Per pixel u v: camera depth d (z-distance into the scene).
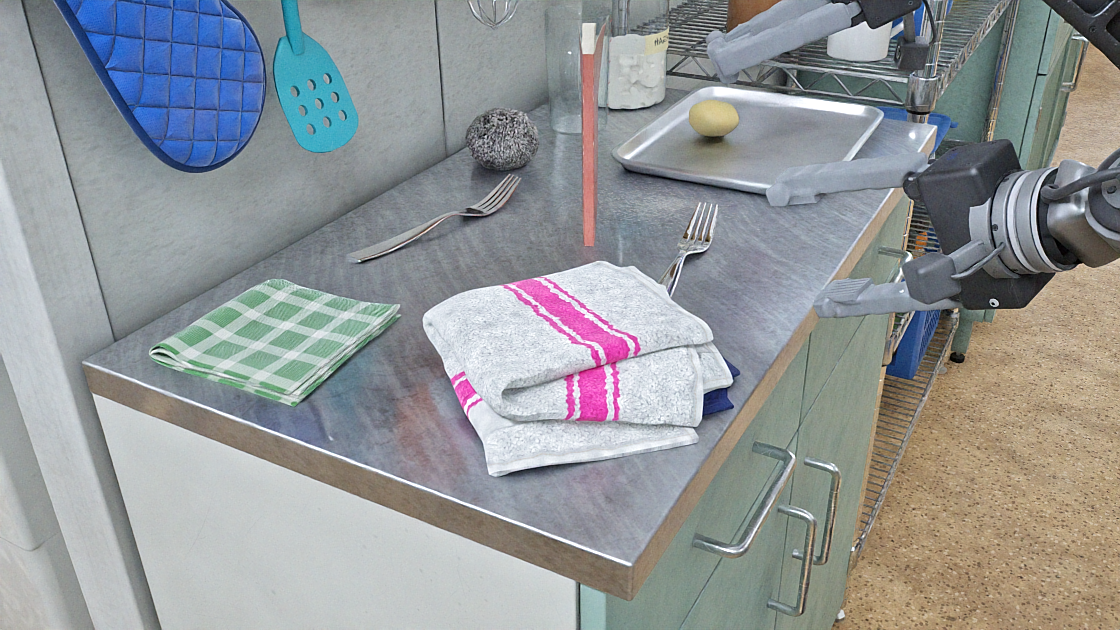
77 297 0.769
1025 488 1.971
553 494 0.622
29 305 0.754
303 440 0.675
